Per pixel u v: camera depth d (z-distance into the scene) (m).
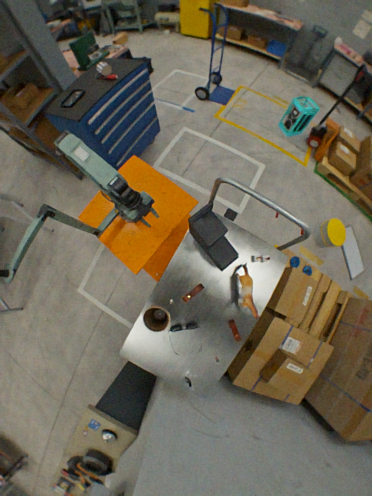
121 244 0.987
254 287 0.809
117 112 0.990
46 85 0.826
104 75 0.802
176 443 0.509
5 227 1.674
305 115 1.427
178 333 0.788
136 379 1.102
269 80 1.908
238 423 0.784
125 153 1.336
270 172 1.718
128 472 0.362
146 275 1.610
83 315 1.568
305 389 1.062
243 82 1.889
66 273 1.612
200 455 0.477
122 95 0.915
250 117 1.804
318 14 0.871
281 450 0.589
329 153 1.587
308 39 1.409
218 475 0.383
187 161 1.729
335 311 1.536
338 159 1.463
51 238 1.652
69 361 1.509
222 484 0.338
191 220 0.607
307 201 1.685
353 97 1.641
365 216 1.673
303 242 1.638
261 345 1.115
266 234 1.647
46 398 1.436
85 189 1.706
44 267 1.618
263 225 1.656
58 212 0.557
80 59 0.823
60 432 1.369
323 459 0.494
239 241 0.832
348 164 1.422
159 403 0.731
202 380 0.760
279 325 1.129
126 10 1.654
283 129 1.756
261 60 1.984
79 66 0.916
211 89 1.862
